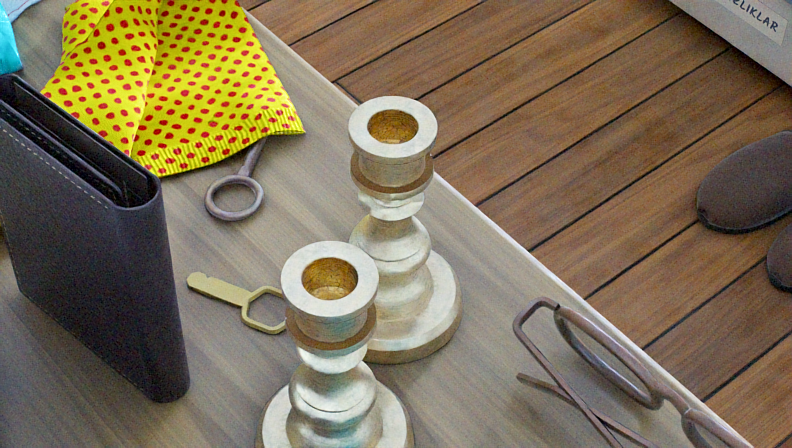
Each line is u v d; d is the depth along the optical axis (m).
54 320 0.597
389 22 2.095
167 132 0.668
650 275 1.797
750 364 1.715
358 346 0.493
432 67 2.035
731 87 2.027
